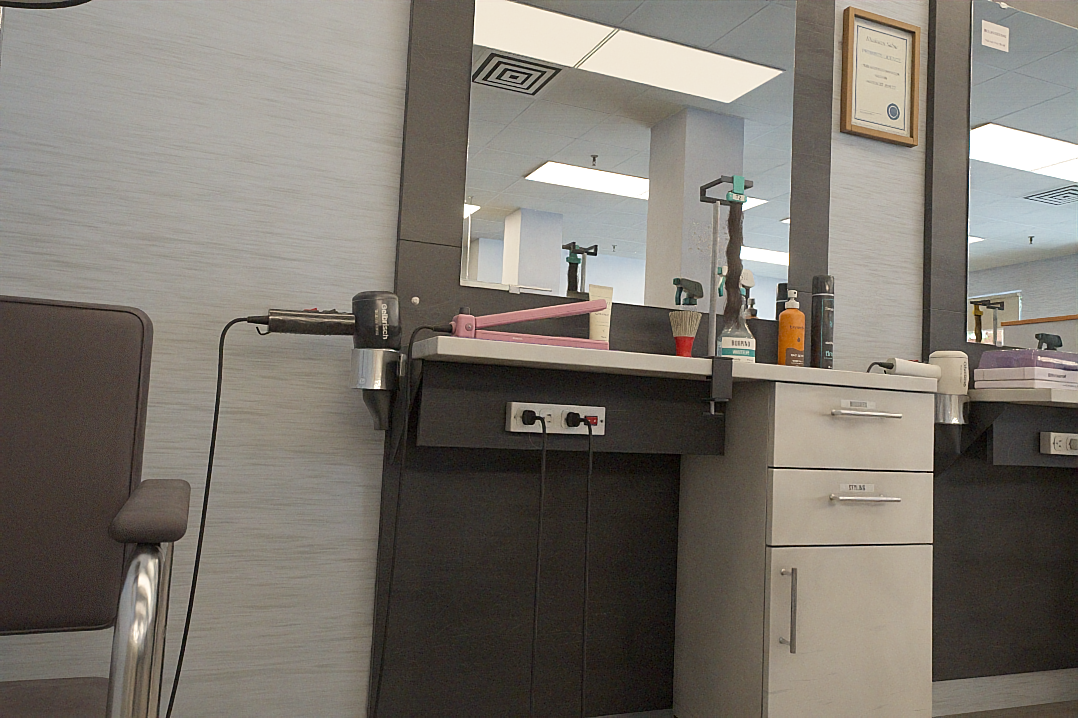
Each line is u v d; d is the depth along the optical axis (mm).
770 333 1969
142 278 1465
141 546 574
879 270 2152
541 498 1395
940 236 2205
